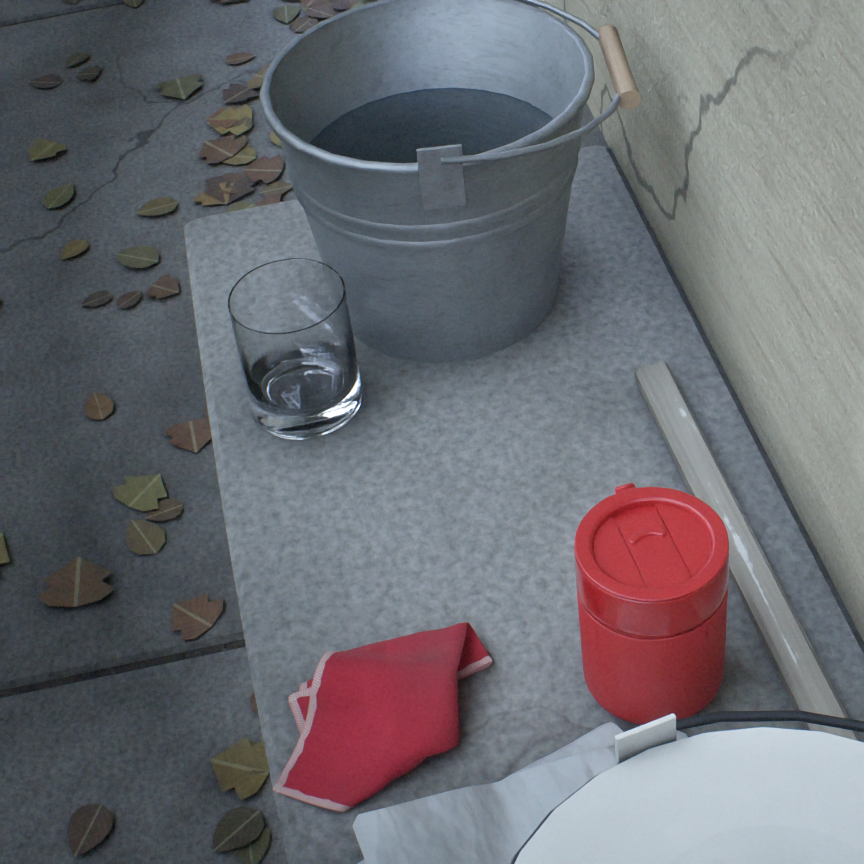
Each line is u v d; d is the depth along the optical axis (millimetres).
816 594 1010
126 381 1929
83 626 1638
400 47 1183
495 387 1137
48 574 1688
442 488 1060
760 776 672
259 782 1506
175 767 1515
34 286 2057
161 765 1516
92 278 2075
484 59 1196
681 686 898
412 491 1057
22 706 1552
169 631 1643
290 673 938
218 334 1163
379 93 1192
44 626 1633
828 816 654
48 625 1634
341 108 1173
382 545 1020
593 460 1088
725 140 1056
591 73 1096
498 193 1052
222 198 2215
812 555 1034
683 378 1154
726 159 1062
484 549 1023
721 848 638
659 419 1104
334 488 1054
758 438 1121
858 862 636
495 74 1200
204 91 2429
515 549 1024
